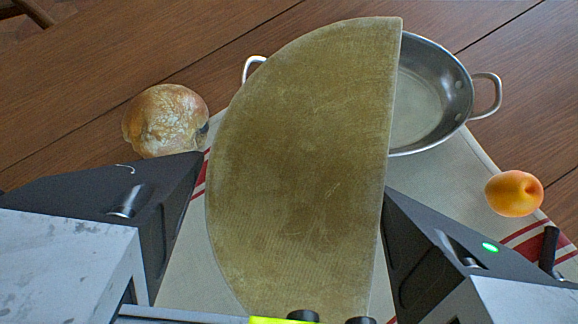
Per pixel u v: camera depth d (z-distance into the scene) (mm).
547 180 334
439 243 88
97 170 86
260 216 111
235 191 112
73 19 456
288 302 113
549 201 328
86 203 69
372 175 110
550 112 354
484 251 90
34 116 415
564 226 320
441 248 86
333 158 110
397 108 368
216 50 421
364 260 111
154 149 333
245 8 434
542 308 69
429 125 358
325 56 111
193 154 118
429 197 339
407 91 373
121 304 63
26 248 53
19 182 390
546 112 354
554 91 361
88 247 56
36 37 453
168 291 336
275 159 111
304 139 111
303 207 111
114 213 66
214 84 404
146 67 421
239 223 112
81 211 65
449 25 398
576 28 380
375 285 319
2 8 675
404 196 125
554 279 82
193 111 346
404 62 379
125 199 77
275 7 430
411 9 409
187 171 100
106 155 389
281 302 113
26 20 1475
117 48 434
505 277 77
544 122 351
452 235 96
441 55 346
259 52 412
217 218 113
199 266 340
